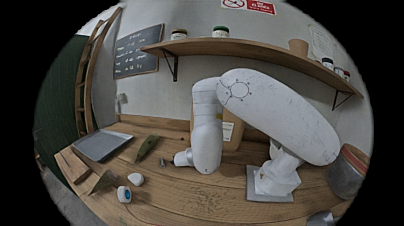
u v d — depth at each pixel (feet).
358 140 0.644
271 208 0.704
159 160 1.355
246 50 1.044
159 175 1.106
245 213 0.698
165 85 1.931
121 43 1.447
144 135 1.990
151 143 1.622
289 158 0.706
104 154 1.244
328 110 1.338
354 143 0.753
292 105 0.312
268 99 0.339
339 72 0.615
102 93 2.351
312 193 0.727
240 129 1.412
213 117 0.826
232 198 0.876
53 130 1.185
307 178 0.992
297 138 0.348
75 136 2.136
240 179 1.122
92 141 1.497
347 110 0.980
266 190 0.858
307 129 0.311
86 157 1.072
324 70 0.666
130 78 1.970
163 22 1.173
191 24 1.181
